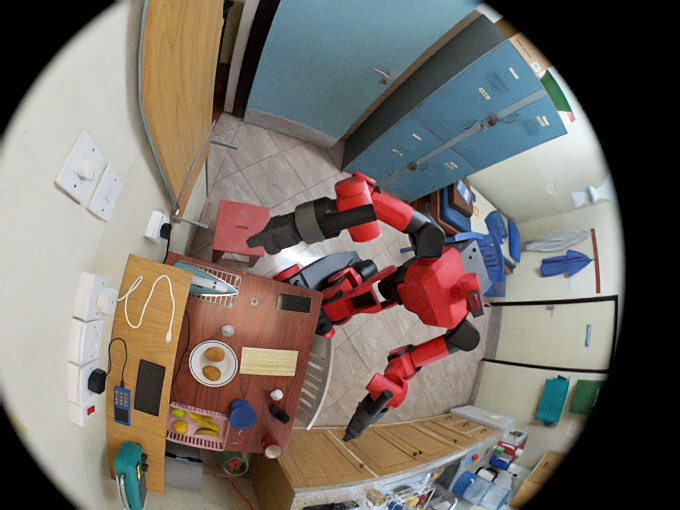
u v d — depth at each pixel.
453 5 0.469
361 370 1.978
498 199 2.202
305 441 1.431
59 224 0.225
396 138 1.476
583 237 1.400
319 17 0.802
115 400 0.463
